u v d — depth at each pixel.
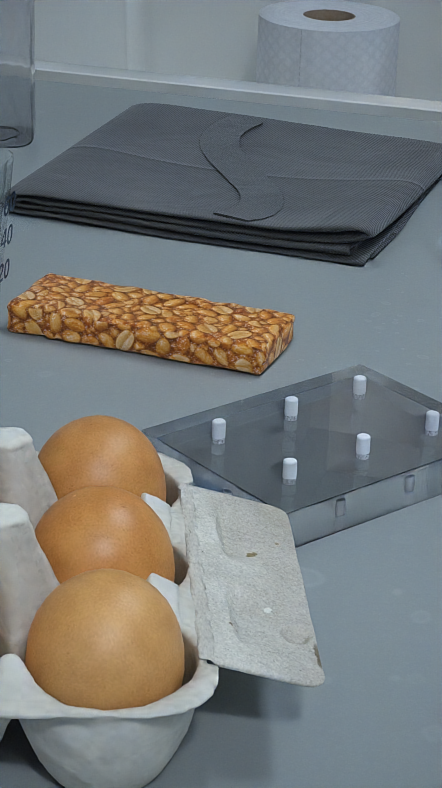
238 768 0.519
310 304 0.848
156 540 0.534
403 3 1.699
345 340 0.810
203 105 1.155
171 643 0.492
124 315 0.790
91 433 0.576
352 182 0.978
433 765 0.523
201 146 1.037
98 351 0.790
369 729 0.539
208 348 0.772
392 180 0.976
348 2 1.674
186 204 0.945
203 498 0.591
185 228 0.922
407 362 0.790
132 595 0.489
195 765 0.520
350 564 0.628
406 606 0.603
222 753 0.526
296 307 0.844
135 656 0.483
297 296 0.857
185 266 0.889
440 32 1.698
